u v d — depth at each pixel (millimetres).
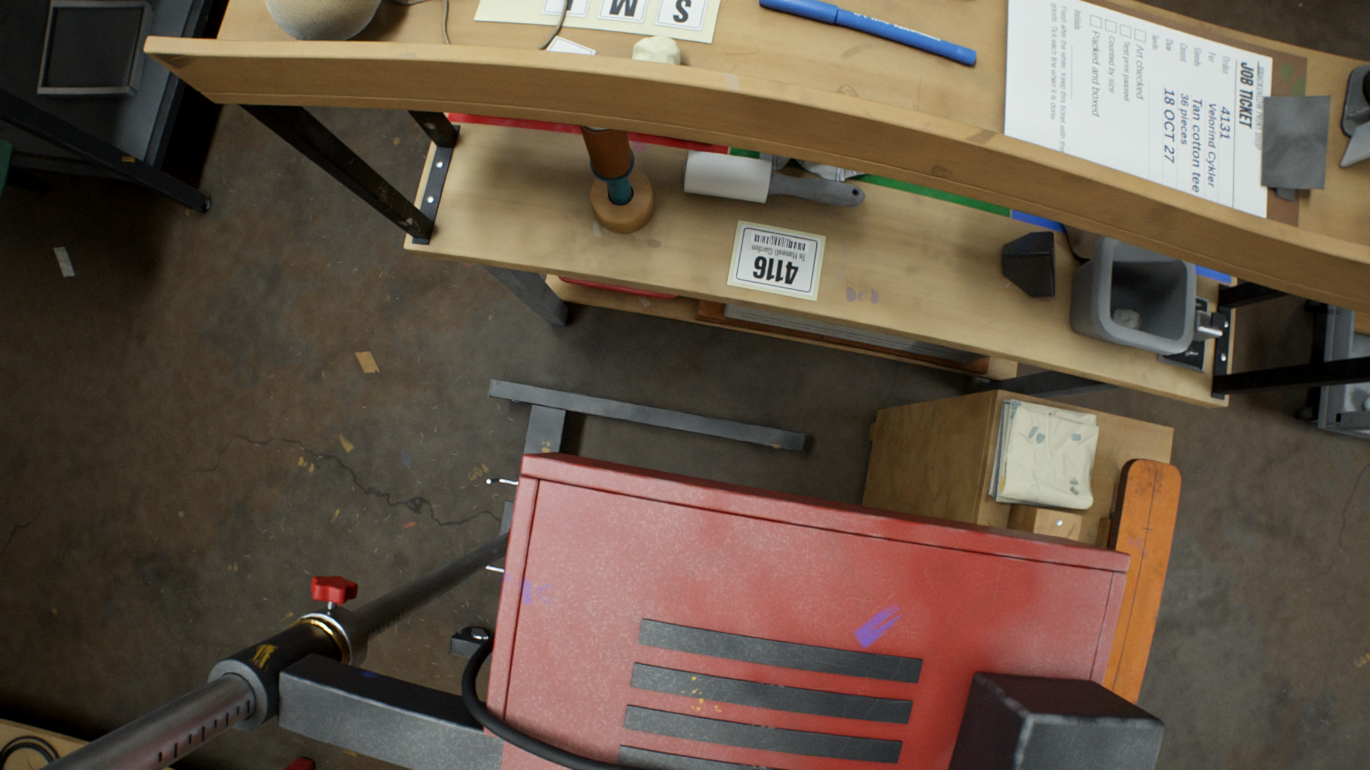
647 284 766
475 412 1498
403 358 1502
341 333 1504
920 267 762
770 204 765
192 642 1479
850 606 416
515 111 369
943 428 1039
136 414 1499
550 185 766
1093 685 397
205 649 1478
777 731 411
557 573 417
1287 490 1489
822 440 1495
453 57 312
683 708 414
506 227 764
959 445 962
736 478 1493
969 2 365
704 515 418
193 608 1482
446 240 764
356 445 1496
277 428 1497
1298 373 615
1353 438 1493
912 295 761
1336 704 1468
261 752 1469
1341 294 356
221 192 1518
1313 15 1535
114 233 1516
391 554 1487
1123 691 775
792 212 764
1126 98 358
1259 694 1470
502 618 416
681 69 312
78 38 1279
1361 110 360
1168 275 691
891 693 414
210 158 1522
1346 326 1313
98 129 1286
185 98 1528
